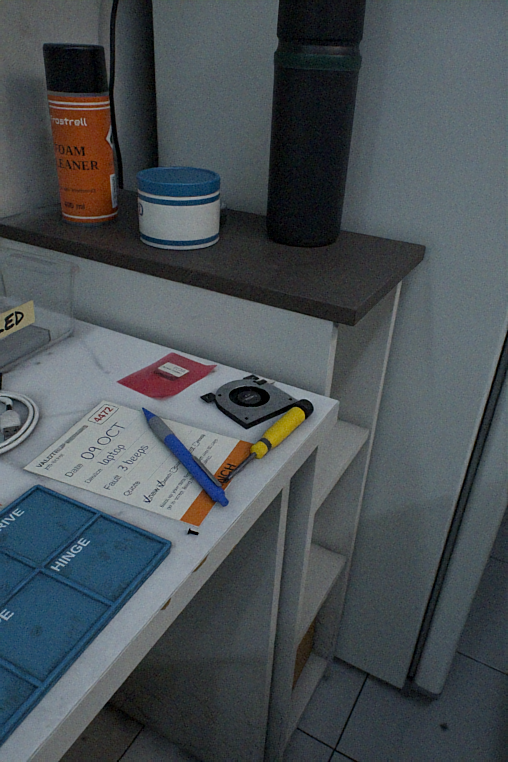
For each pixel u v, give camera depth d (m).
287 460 0.478
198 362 0.611
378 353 0.761
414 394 0.799
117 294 0.657
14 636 0.329
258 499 0.443
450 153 0.648
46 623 0.337
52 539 0.391
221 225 0.725
